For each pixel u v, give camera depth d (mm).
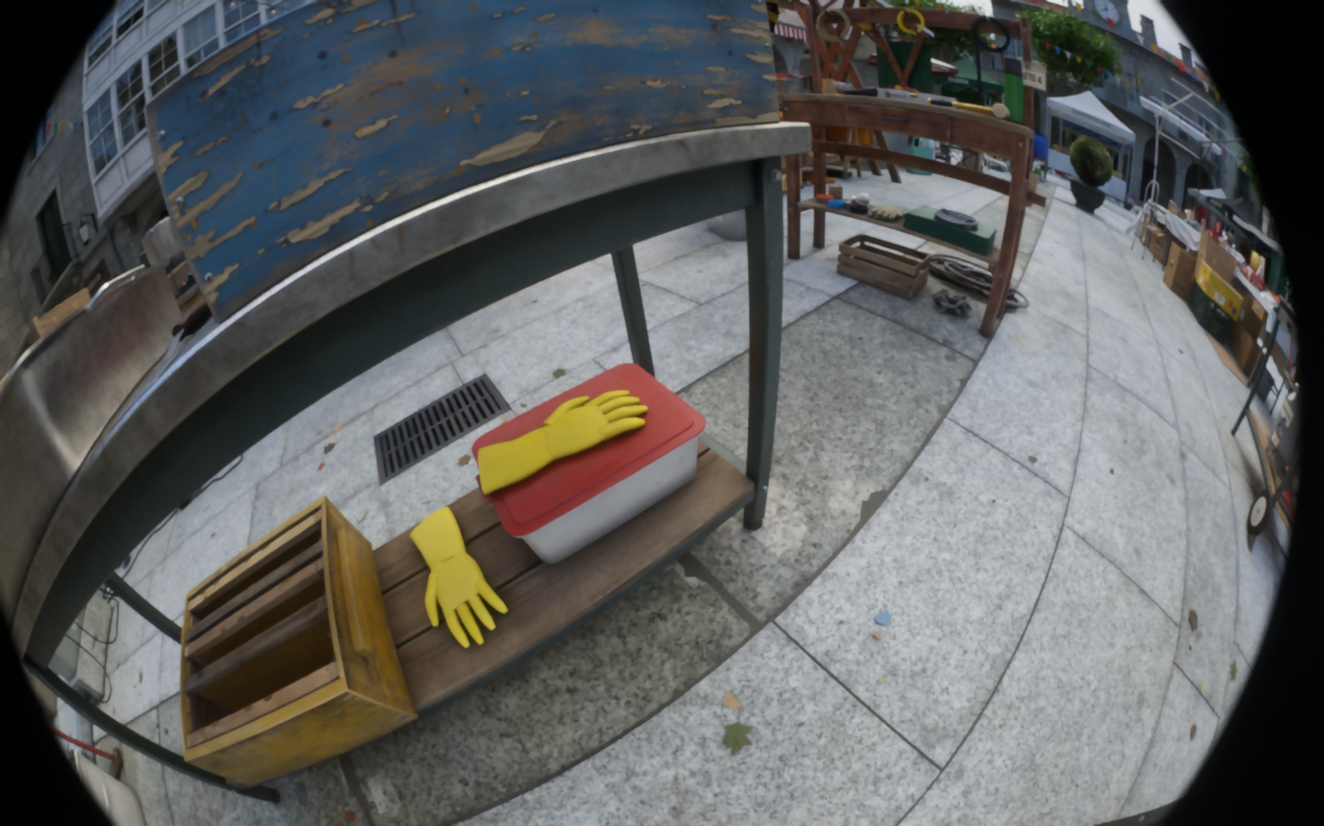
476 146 209
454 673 513
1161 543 391
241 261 150
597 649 684
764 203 399
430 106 178
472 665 523
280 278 173
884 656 561
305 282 179
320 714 331
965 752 369
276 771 310
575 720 582
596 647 687
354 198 181
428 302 267
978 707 420
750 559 776
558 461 639
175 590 803
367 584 596
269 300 168
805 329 1363
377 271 205
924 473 830
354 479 1152
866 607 642
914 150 3530
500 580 638
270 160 134
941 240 1171
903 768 396
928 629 569
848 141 3107
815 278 1662
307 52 111
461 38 161
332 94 137
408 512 1011
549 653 687
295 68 112
